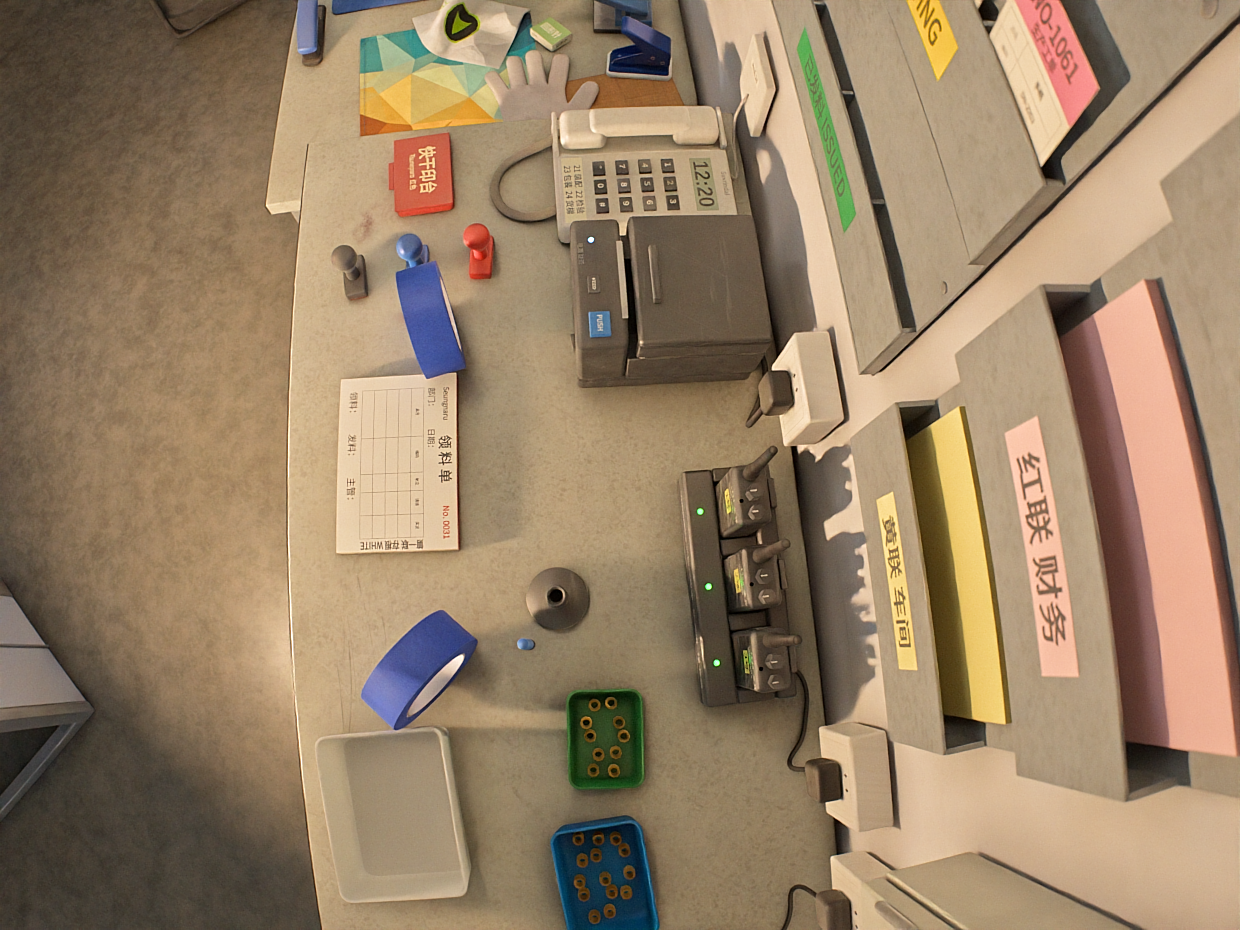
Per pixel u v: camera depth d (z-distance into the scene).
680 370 0.773
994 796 0.421
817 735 0.742
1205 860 0.241
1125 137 0.271
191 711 1.536
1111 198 0.288
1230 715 0.220
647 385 0.818
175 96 1.922
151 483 1.653
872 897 0.405
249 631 1.593
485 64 1.103
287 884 1.460
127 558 1.606
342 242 0.837
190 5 1.794
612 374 0.768
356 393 0.780
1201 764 0.241
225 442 1.691
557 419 0.803
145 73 1.940
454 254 0.841
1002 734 0.402
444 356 0.726
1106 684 0.269
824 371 0.660
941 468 0.457
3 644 1.360
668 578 0.771
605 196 0.826
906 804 0.559
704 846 0.708
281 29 1.998
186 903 1.422
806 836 0.716
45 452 1.647
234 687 1.559
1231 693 0.221
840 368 0.664
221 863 1.456
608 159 0.838
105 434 1.672
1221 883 0.232
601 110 0.824
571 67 1.117
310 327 0.810
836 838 0.737
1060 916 0.307
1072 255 0.324
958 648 0.444
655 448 0.802
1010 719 0.386
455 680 0.733
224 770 1.511
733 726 0.739
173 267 1.789
